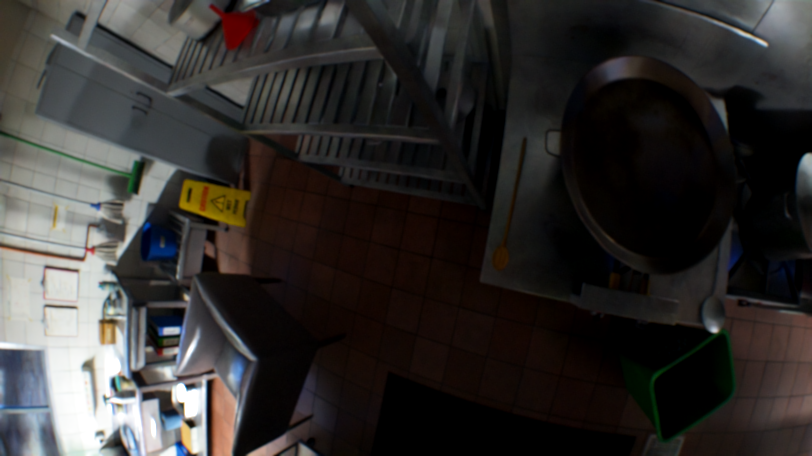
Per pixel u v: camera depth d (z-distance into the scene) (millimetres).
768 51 374
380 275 1728
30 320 894
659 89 615
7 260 741
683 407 725
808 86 307
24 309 854
